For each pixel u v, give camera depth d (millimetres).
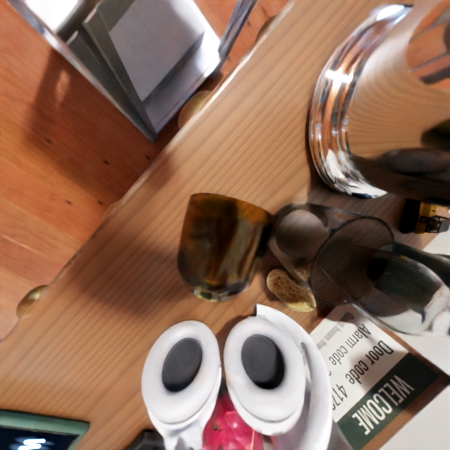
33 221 937
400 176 150
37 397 229
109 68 235
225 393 285
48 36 655
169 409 154
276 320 246
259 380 180
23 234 943
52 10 136
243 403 157
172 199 195
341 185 216
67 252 1021
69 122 850
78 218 982
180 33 655
